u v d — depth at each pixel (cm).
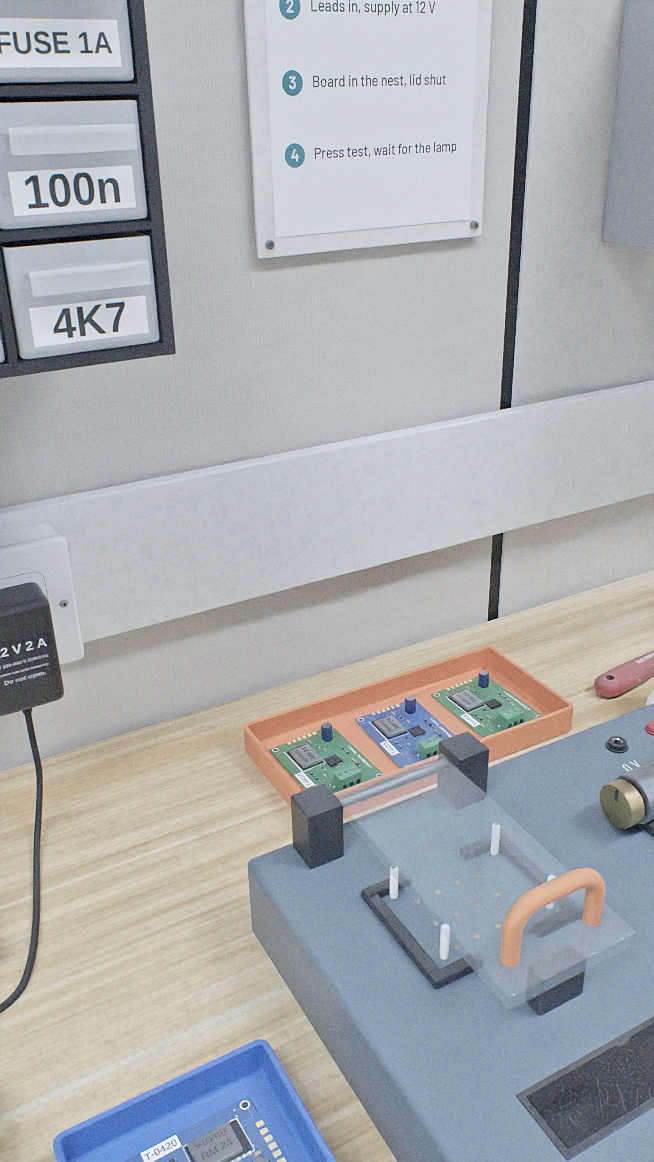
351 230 63.1
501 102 65.5
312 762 64.4
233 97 56.9
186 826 60.4
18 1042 46.8
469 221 67.2
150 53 53.9
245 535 66.7
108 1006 48.6
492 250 69.7
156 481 62.3
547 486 78.7
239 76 56.7
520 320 73.3
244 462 65.2
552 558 84.9
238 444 65.8
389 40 59.5
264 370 64.6
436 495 73.5
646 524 89.1
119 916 53.9
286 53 56.8
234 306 61.9
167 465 63.9
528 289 72.5
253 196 59.8
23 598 54.4
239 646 72.3
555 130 68.4
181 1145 41.4
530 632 81.1
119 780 64.7
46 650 55.5
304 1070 45.2
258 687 74.6
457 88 62.9
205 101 56.3
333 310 65.4
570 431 77.6
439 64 61.6
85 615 63.1
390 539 73.0
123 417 61.2
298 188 60.3
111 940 52.4
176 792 63.4
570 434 77.8
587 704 71.4
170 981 49.9
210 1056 45.9
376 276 66.0
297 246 61.8
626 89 68.3
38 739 67.0
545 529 83.1
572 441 78.2
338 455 67.9
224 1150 40.8
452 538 75.9
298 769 64.3
